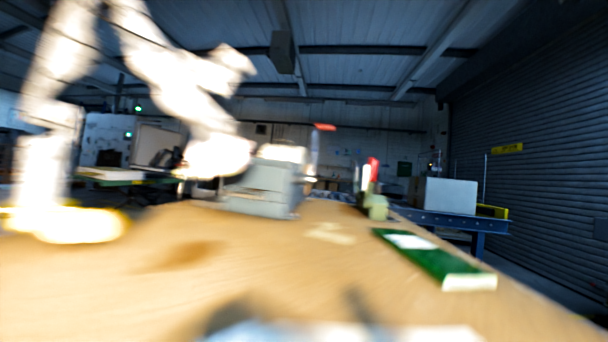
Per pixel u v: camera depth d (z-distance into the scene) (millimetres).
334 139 5561
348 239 369
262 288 188
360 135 5432
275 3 2225
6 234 192
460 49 2994
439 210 997
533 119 2062
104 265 183
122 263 193
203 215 418
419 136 5133
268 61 4196
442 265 253
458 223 878
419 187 1093
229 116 6257
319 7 2593
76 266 171
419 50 3127
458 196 986
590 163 1445
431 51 2919
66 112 451
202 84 316
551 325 147
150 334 117
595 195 1383
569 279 1478
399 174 5008
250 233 343
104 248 216
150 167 2857
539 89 1997
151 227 307
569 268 1504
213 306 154
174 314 139
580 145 1543
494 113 2678
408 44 3094
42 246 190
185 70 333
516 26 2037
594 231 1033
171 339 117
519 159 2223
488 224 851
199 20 3081
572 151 1613
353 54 3575
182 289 170
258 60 4180
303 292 189
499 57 2306
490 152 2703
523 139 2185
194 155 2904
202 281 186
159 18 3045
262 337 129
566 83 1690
